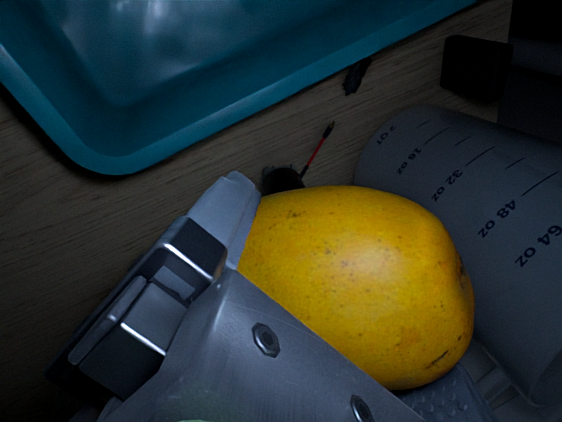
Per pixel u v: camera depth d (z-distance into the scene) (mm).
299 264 98
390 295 91
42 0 169
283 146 263
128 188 239
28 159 208
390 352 94
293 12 211
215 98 180
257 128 248
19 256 238
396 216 99
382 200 105
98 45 186
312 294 96
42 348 287
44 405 316
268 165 267
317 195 110
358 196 107
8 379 292
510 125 554
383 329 92
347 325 93
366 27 183
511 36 555
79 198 231
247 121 242
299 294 97
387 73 260
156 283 54
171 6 188
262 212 113
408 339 92
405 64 261
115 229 252
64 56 178
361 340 93
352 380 51
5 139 198
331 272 95
